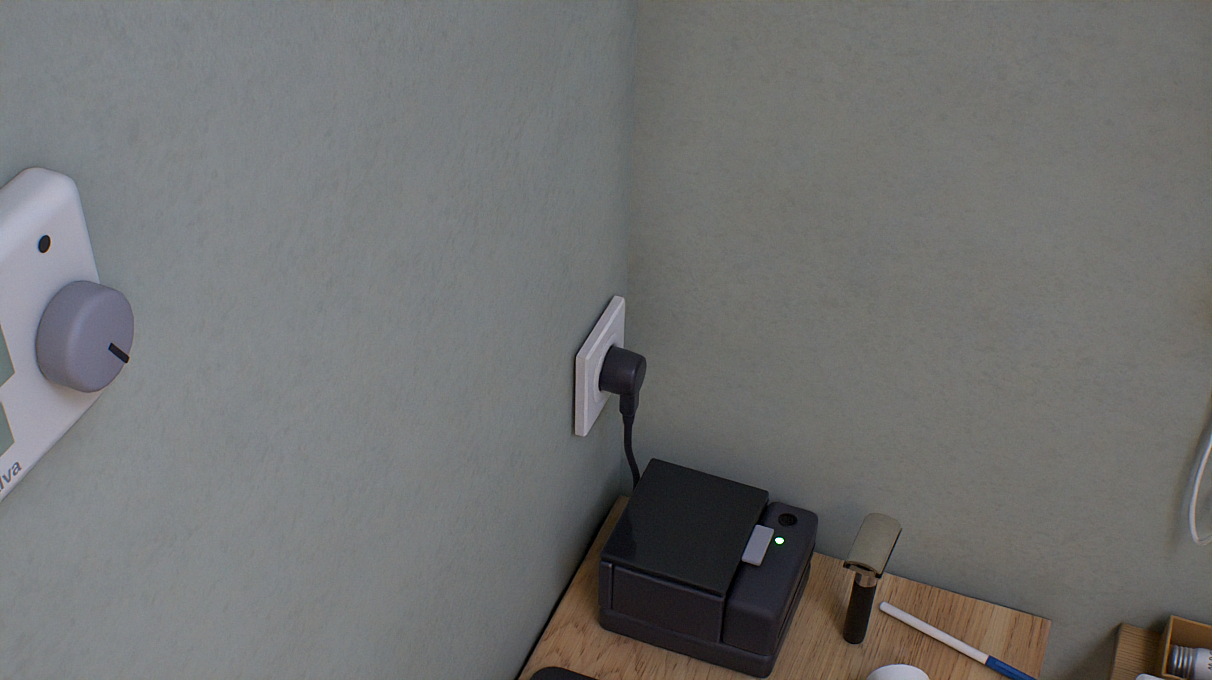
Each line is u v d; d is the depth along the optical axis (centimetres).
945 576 128.3
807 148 107.1
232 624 70.6
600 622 121.7
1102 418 111.6
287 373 69.5
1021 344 110.3
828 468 125.7
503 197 90.1
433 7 73.9
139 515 60.2
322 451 75.3
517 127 89.3
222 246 61.1
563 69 94.2
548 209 98.5
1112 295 104.6
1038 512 119.8
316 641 80.7
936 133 102.2
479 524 101.9
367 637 87.7
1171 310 103.4
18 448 47.5
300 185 66.0
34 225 45.5
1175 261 100.9
